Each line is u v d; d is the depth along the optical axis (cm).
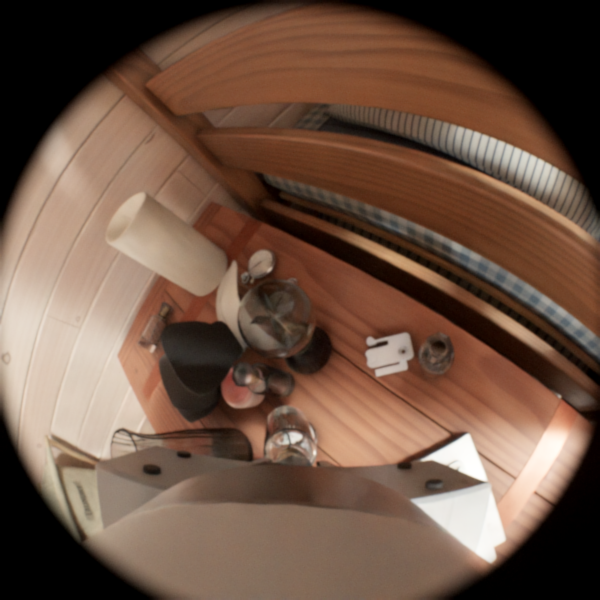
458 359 31.0
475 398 28.6
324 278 42.7
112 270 56.1
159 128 46.3
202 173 61.5
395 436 31.5
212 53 19.3
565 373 29.7
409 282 51.6
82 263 48.8
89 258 49.8
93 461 68.3
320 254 44.3
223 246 54.9
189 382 32.1
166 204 58.9
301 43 14.5
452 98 12.6
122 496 5.7
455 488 6.3
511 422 25.4
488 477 24.4
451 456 26.2
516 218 18.0
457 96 12.1
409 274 48.2
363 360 36.4
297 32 13.4
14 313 37.5
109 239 35.7
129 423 81.2
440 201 24.7
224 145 44.2
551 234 15.6
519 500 21.0
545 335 45.9
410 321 35.2
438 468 8.7
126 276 60.0
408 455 30.0
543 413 23.5
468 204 21.8
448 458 26.3
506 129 11.5
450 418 29.3
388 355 34.2
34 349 45.1
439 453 27.0
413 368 33.3
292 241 47.6
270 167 43.4
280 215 66.7
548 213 15.4
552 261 17.8
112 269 56.0
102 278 54.8
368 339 35.9
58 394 55.0
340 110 46.1
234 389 38.9
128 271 59.9
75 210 41.7
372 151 25.0
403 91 14.8
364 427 33.6
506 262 24.3
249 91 24.7
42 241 38.1
